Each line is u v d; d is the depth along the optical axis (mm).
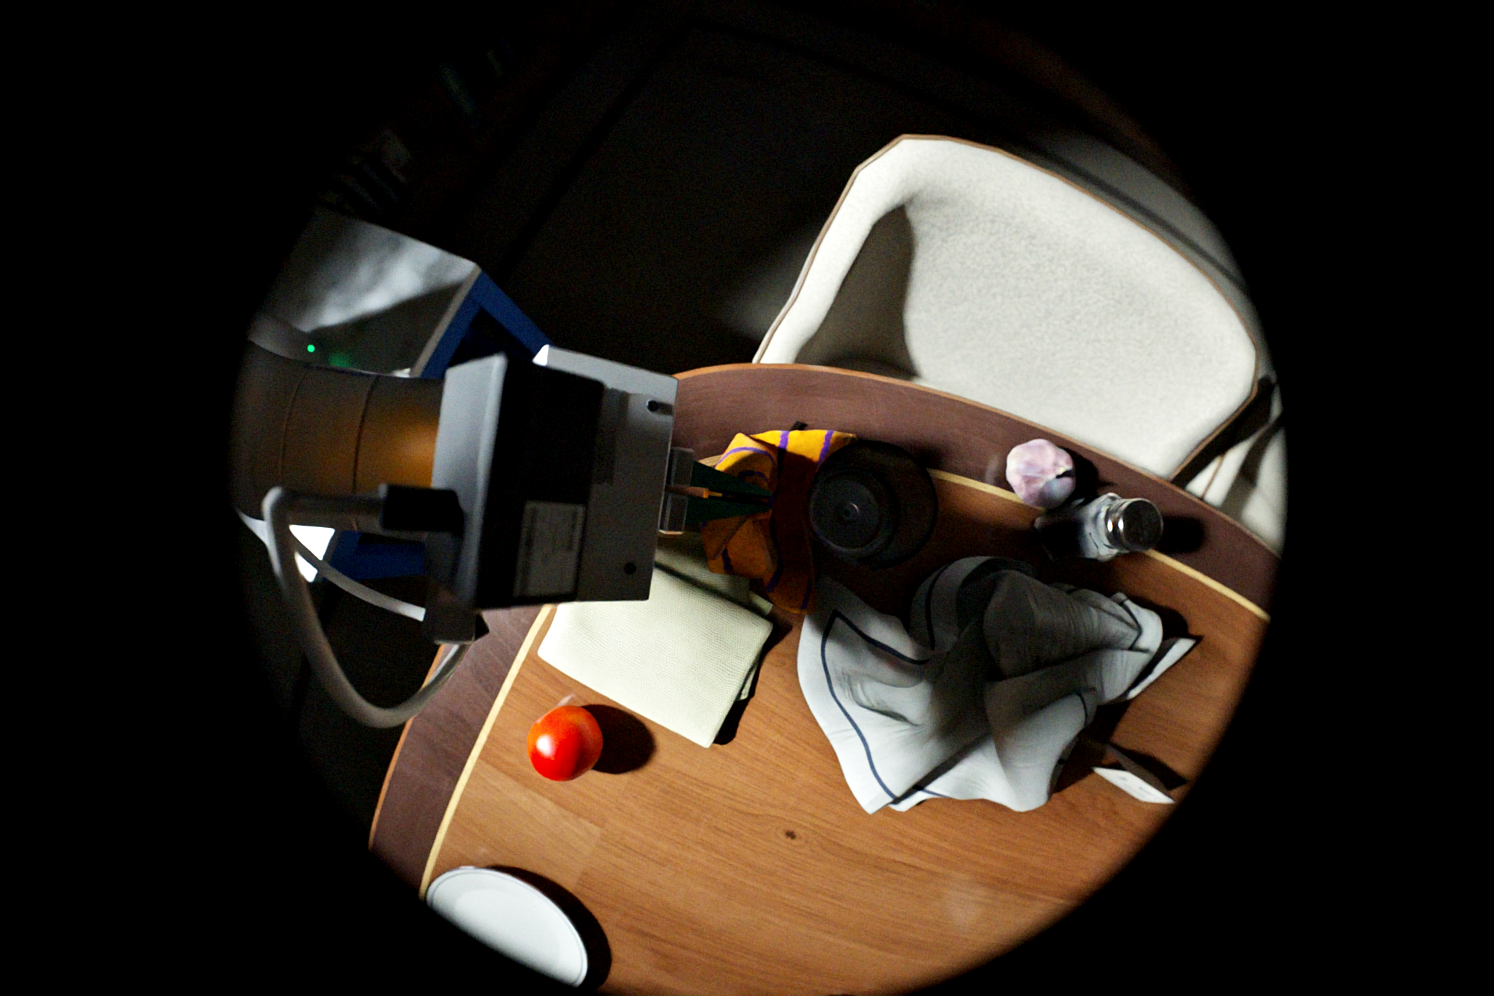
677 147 1278
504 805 357
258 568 1115
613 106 1301
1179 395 424
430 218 1112
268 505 88
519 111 1168
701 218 1245
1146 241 356
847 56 1331
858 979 335
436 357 541
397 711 139
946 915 344
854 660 350
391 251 533
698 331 1201
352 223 541
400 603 219
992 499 391
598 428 132
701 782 361
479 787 358
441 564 125
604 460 220
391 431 164
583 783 360
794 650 375
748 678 367
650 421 231
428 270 528
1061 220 368
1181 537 386
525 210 1252
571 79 1320
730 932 343
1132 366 452
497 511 113
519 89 1170
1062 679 301
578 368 210
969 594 364
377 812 353
